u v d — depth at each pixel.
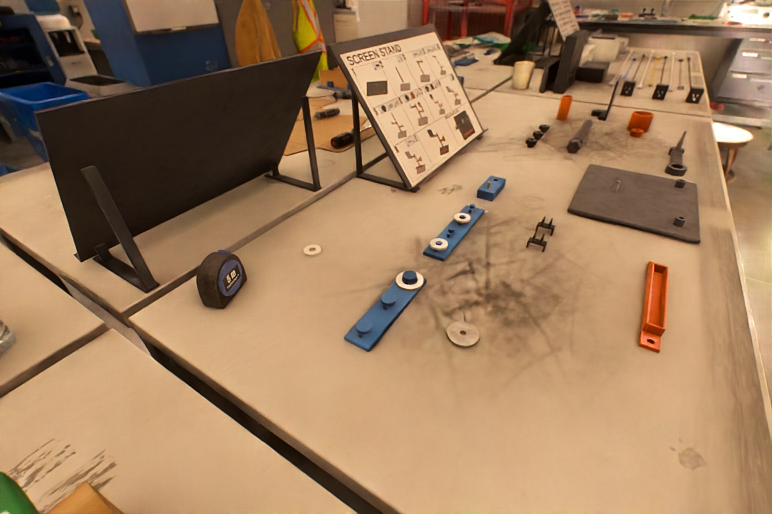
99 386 0.439
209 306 0.538
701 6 3.479
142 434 0.392
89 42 4.087
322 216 0.747
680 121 1.189
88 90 2.212
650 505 0.332
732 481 0.347
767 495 0.337
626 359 0.459
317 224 0.723
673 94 1.454
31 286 0.587
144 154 0.537
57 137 0.414
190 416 0.407
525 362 0.458
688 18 3.371
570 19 1.954
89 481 0.356
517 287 0.568
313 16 3.015
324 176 0.898
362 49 0.792
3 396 0.431
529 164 0.936
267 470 0.361
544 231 0.691
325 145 1.056
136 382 0.443
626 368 0.448
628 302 0.538
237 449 0.378
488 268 0.606
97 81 2.504
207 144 0.632
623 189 0.794
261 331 0.505
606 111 1.253
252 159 0.791
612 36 2.001
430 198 0.800
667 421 0.395
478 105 1.370
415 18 4.368
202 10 2.408
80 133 0.432
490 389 0.428
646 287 0.556
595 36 2.011
